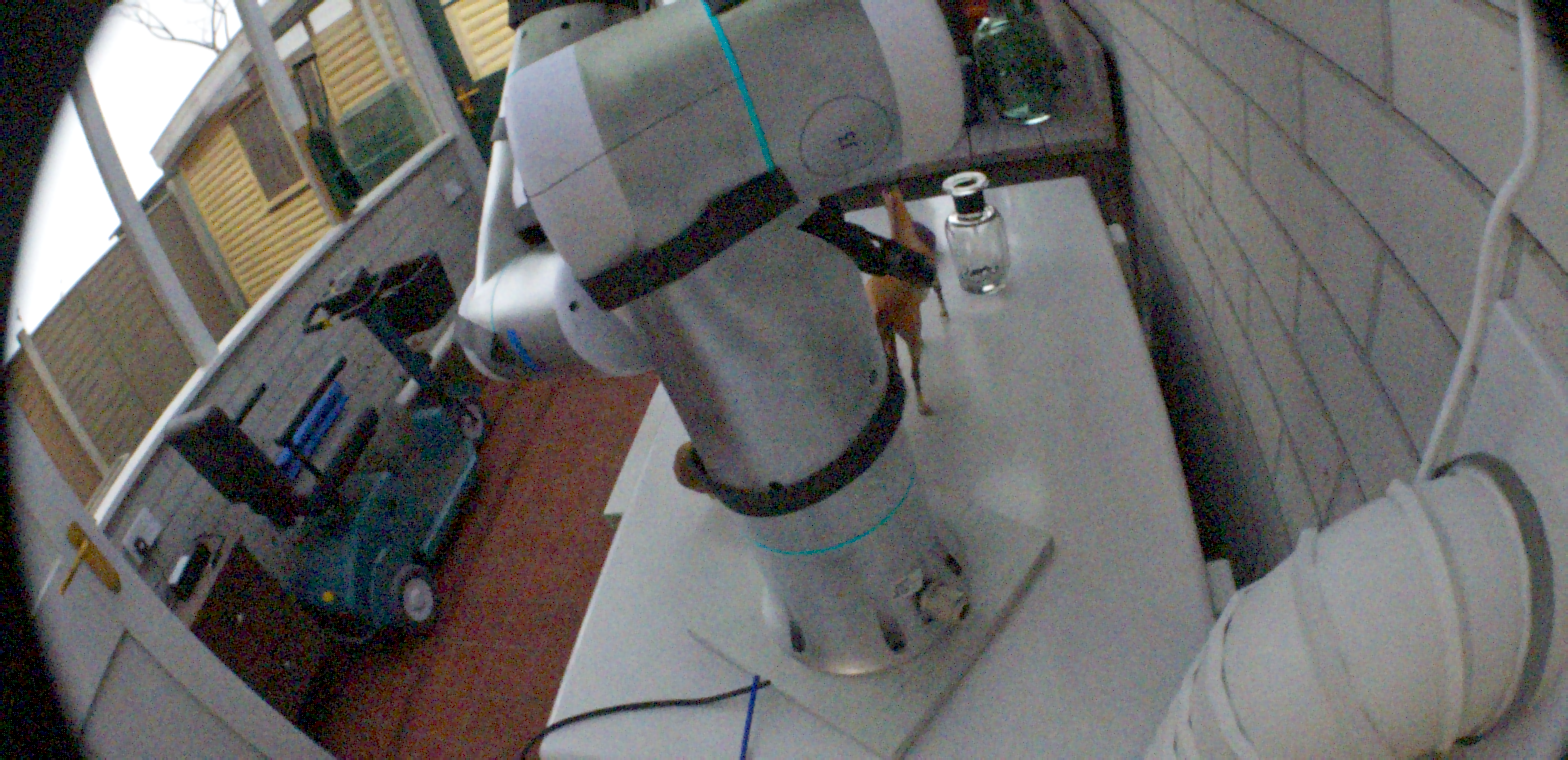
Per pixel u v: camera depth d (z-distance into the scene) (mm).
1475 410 206
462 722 1628
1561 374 147
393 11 2605
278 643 1574
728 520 691
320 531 1809
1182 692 251
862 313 399
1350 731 163
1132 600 508
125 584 880
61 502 748
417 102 3565
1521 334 166
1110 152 1248
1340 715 167
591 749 535
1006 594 531
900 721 478
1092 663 482
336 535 1778
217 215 4479
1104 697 459
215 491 1730
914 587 500
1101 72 958
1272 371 532
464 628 1881
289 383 2096
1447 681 146
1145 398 654
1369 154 285
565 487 2230
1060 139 1049
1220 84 512
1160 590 506
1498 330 182
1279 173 431
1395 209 270
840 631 502
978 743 463
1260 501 603
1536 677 130
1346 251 344
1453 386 180
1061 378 708
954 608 491
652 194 309
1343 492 393
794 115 304
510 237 521
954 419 708
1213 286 694
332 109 3824
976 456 664
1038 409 686
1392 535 176
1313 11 295
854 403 406
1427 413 268
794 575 475
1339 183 333
